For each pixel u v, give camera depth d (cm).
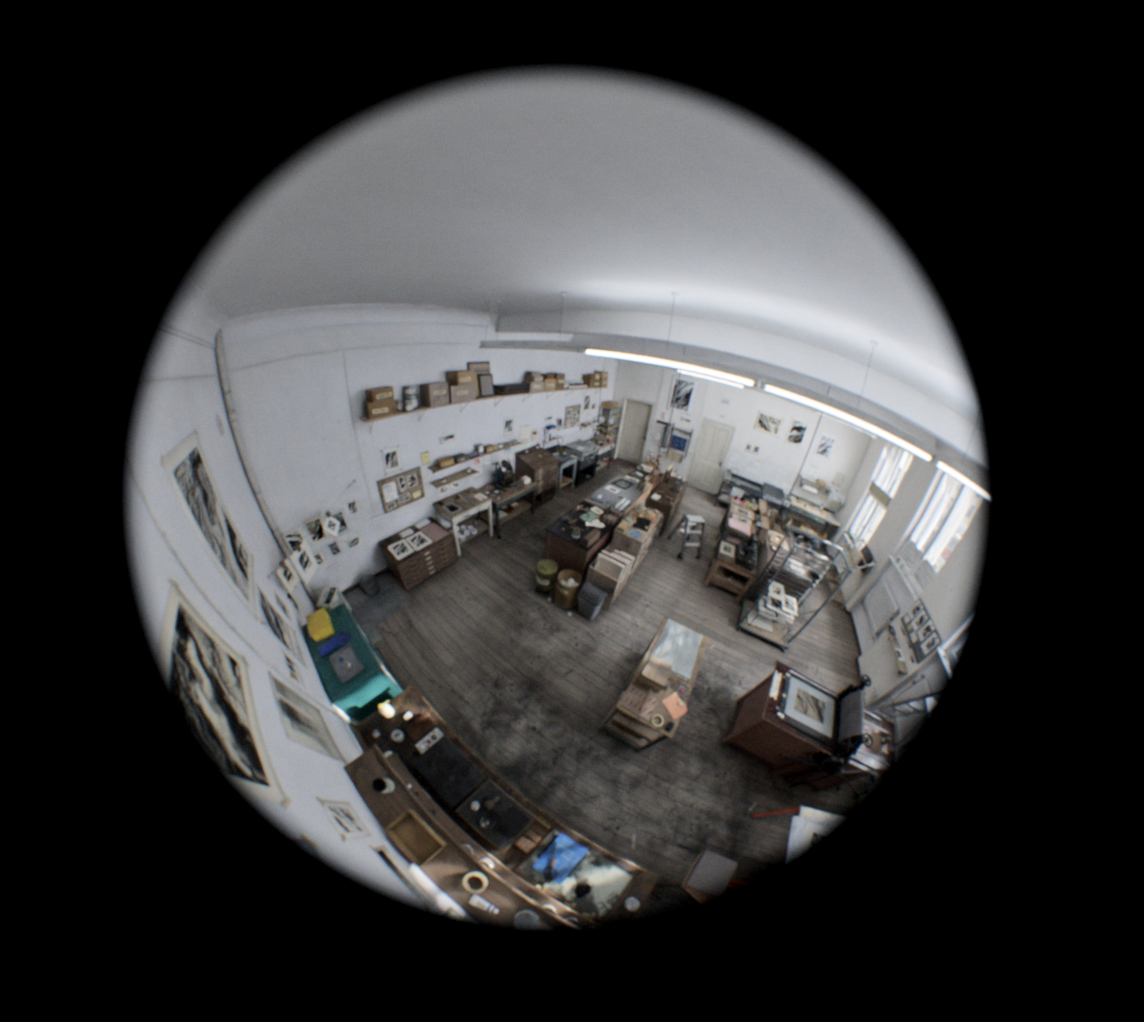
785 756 140.2
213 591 59.3
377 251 95.0
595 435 789.5
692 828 120.2
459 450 437.1
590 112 23.1
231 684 41.6
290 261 70.8
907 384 109.6
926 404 101.6
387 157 31.0
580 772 182.2
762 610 310.3
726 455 680.1
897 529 255.0
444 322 316.1
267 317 139.3
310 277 100.9
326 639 166.8
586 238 97.6
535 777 175.8
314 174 25.6
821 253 47.1
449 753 127.9
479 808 98.4
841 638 287.1
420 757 120.5
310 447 239.5
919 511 207.3
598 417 795.1
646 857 102.3
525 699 249.7
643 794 159.0
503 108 21.9
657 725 161.7
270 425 191.0
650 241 89.7
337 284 130.0
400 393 314.0
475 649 298.2
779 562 317.3
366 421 264.3
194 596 44.0
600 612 367.6
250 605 91.7
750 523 440.5
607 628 343.5
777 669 191.5
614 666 292.8
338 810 42.9
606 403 768.5
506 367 447.2
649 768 182.6
